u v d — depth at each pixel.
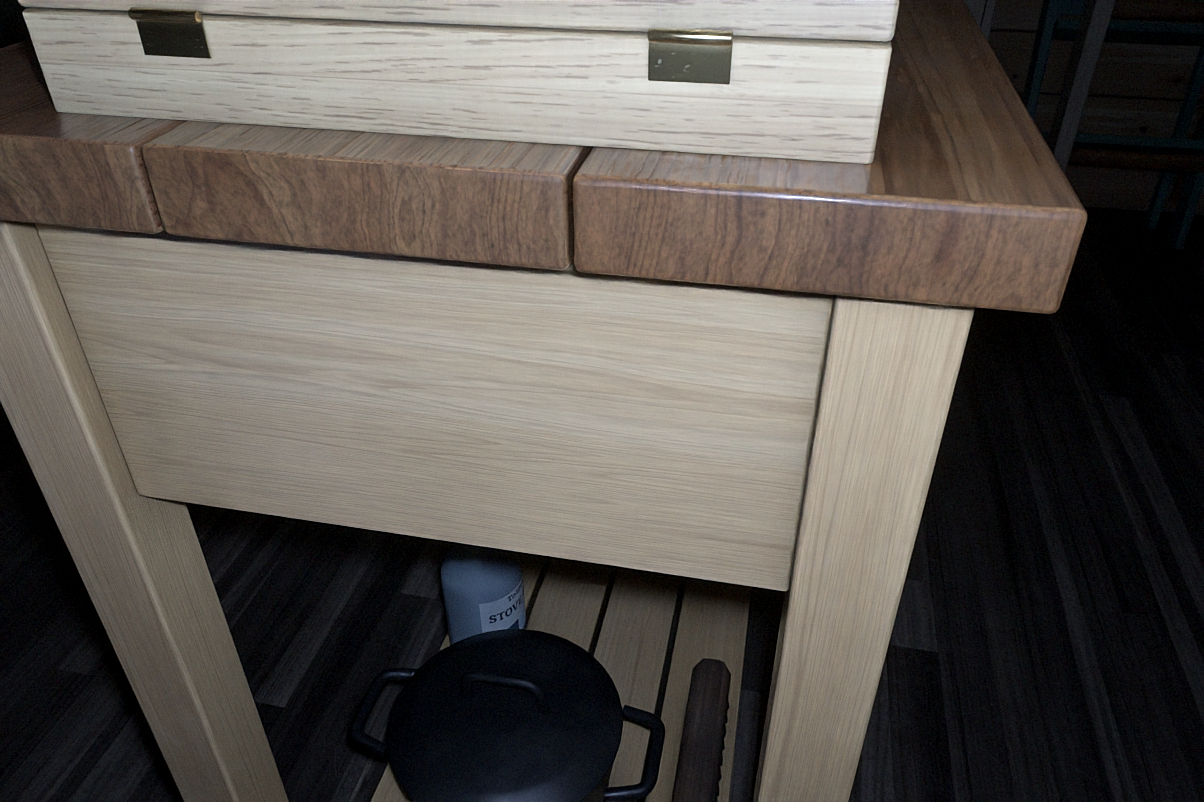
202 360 0.404
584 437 0.382
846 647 0.399
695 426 0.367
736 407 0.357
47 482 0.454
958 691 1.085
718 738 0.793
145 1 0.310
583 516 0.407
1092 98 2.157
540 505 0.409
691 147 0.298
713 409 0.360
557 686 0.757
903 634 1.157
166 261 0.377
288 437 0.419
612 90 0.293
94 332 0.409
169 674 0.529
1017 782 0.986
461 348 0.370
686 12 0.275
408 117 0.313
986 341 1.758
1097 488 1.392
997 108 0.337
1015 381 1.641
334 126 0.321
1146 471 1.425
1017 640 1.148
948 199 0.265
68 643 1.156
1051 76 2.149
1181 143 1.971
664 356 0.351
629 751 0.851
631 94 0.293
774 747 0.448
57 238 0.383
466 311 0.359
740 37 0.279
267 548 1.297
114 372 0.420
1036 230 0.262
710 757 0.775
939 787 0.981
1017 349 1.732
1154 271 2.001
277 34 0.307
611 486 0.394
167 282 0.384
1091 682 1.094
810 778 0.455
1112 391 1.611
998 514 1.345
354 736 0.752
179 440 0.436
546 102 0.300
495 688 0.751
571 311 0.349
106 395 0.429
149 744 1.033
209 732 0.558
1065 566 1.255
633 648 0.952
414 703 0.752
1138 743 1.024
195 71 0.321
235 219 0.319
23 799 0.978
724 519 0.390
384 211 0.304
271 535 1.320
